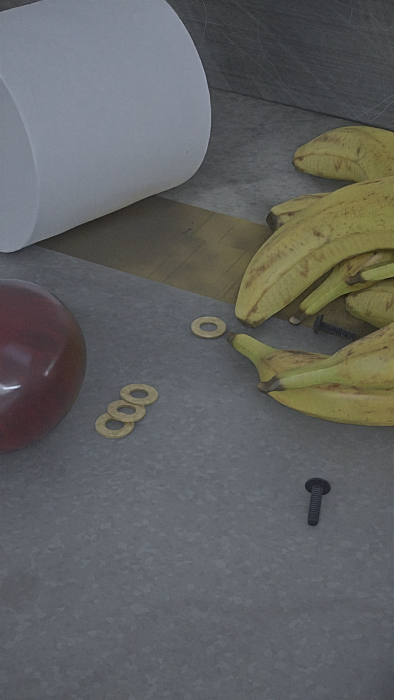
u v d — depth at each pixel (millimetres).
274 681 472
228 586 510
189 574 515
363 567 520
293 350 603
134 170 682
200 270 694
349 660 481
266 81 854
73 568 516
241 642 487
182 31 687
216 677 473
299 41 828
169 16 687
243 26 841
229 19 843
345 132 726
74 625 492
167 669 476
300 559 523
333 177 731
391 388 539
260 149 808
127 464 567
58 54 648
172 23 686
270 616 498
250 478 561
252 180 776
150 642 486
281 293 638
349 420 578
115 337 643
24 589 507
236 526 537
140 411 593
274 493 554
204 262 701
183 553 524
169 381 615
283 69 844
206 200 755
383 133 706
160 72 675
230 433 585
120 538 530
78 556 522
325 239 625
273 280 635
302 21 819
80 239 718
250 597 505
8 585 508
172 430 586
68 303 667
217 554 524
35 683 470
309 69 835
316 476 563
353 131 722
